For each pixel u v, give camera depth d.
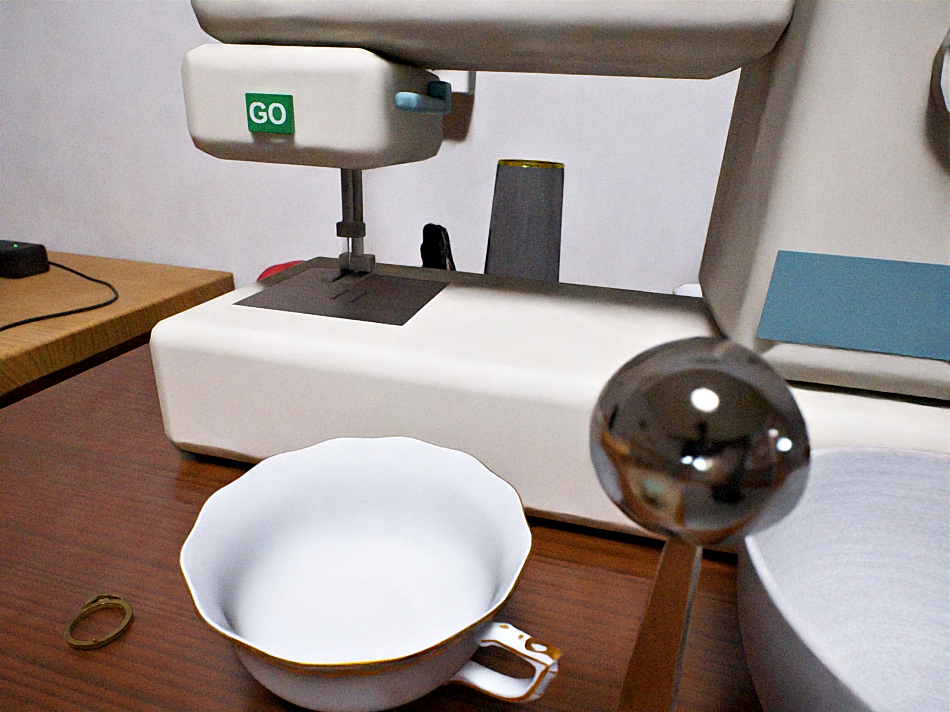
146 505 0.268
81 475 0.287
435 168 0.590
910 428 0.214
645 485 0.090
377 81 0.246
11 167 0.709
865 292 0.212
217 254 0.687
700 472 0.085
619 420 0.093
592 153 0.551
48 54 0.643
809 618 0.200
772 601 0.138
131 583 0.224
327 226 0.641
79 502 0.267
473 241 0.609
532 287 0.365
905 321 0.212
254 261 0.679
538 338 0.278
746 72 0.289
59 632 0.202
